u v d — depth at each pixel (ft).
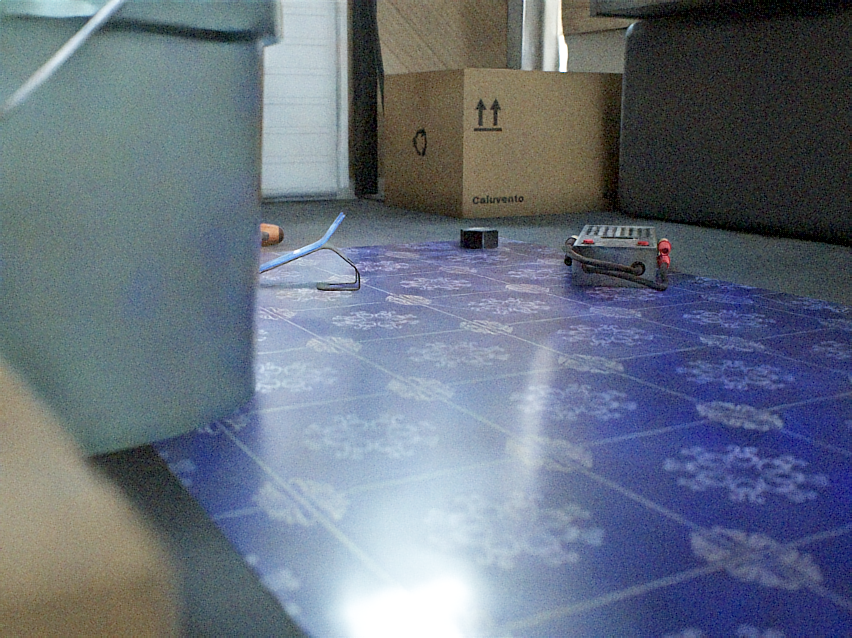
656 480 1.542
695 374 2.180
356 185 7.004
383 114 6.614
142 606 0.360
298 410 1.906
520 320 2.755
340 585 1.194
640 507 1.435
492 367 2.237
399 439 1.736
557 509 1.427
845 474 1.570
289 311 2.875
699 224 5.257
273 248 4.274
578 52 7.270
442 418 1.857
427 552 1.285
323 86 6.677
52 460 0.459
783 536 1.337
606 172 5.955
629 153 5.564
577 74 5.727
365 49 6.756
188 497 1.477
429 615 1.123
